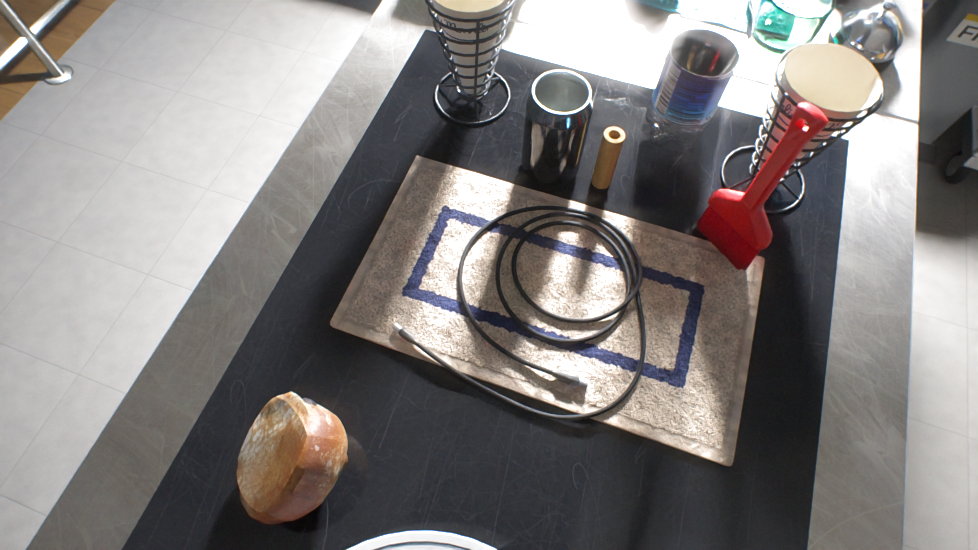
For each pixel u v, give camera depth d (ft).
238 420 1.812
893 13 2.676
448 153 2.284
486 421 1.813
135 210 5.696
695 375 1.866
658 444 1.782
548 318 1.954
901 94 2.451
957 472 4.597
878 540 1.676
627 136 2.324
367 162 2.263
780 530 1.673
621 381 1.857
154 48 6.697
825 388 1.878
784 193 2.201
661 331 1.934
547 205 2.158
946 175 5.821
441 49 2.540
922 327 5.155
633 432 1.789
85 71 6.534
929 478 4.577
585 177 2.233
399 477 1.737
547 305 1.976
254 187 5.821
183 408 1.845
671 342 1.917
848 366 1.912
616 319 1.936
